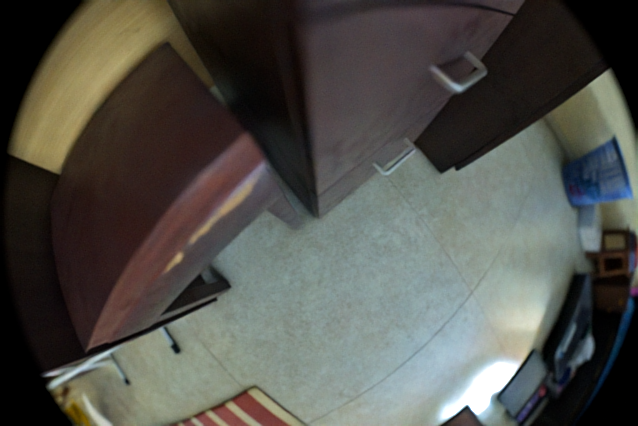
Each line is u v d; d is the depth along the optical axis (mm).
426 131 512
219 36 96
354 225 555
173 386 443
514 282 525
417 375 477
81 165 109
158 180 105
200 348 483
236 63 118
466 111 345
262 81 106
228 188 143
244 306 514
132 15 86
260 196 199
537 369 393
